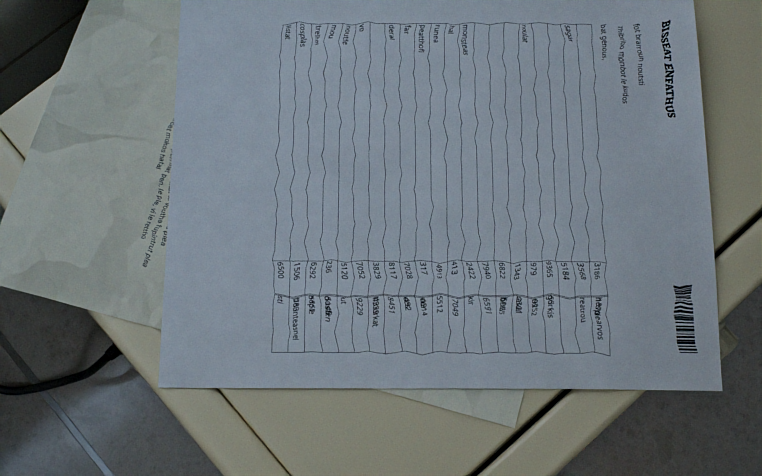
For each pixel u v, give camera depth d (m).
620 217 0.626
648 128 0.642
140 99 0.647
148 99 0.647
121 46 0.657
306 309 0.611
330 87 0.648
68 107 0.646
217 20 0.661
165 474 0.948
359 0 0.663
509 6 0.662
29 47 0.794
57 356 0.977
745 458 0.950
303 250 0.620
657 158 0.636
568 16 0.660
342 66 0.652
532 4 0.662
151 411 0.963
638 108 0.645
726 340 0.922
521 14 0.660
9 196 0.631
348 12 0.661
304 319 0.609
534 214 0.626
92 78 0.651
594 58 0.654
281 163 0.635
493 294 0.613
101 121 0.644
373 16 0.661
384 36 0.657
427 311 0.610
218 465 0.590
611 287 0.614
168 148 0.639
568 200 0.629
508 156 0.636
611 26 0.660
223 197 0.629
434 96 0.647
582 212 0.627
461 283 0.615
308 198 0.629
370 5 0.662
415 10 0.661
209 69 0.652
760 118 0.644
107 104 0.647
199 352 0.604
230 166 0.635
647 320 0.610
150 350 0.606
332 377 0.600
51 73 0.836
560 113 0.644
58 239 0.623
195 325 0.608
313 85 0.649
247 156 0.636
